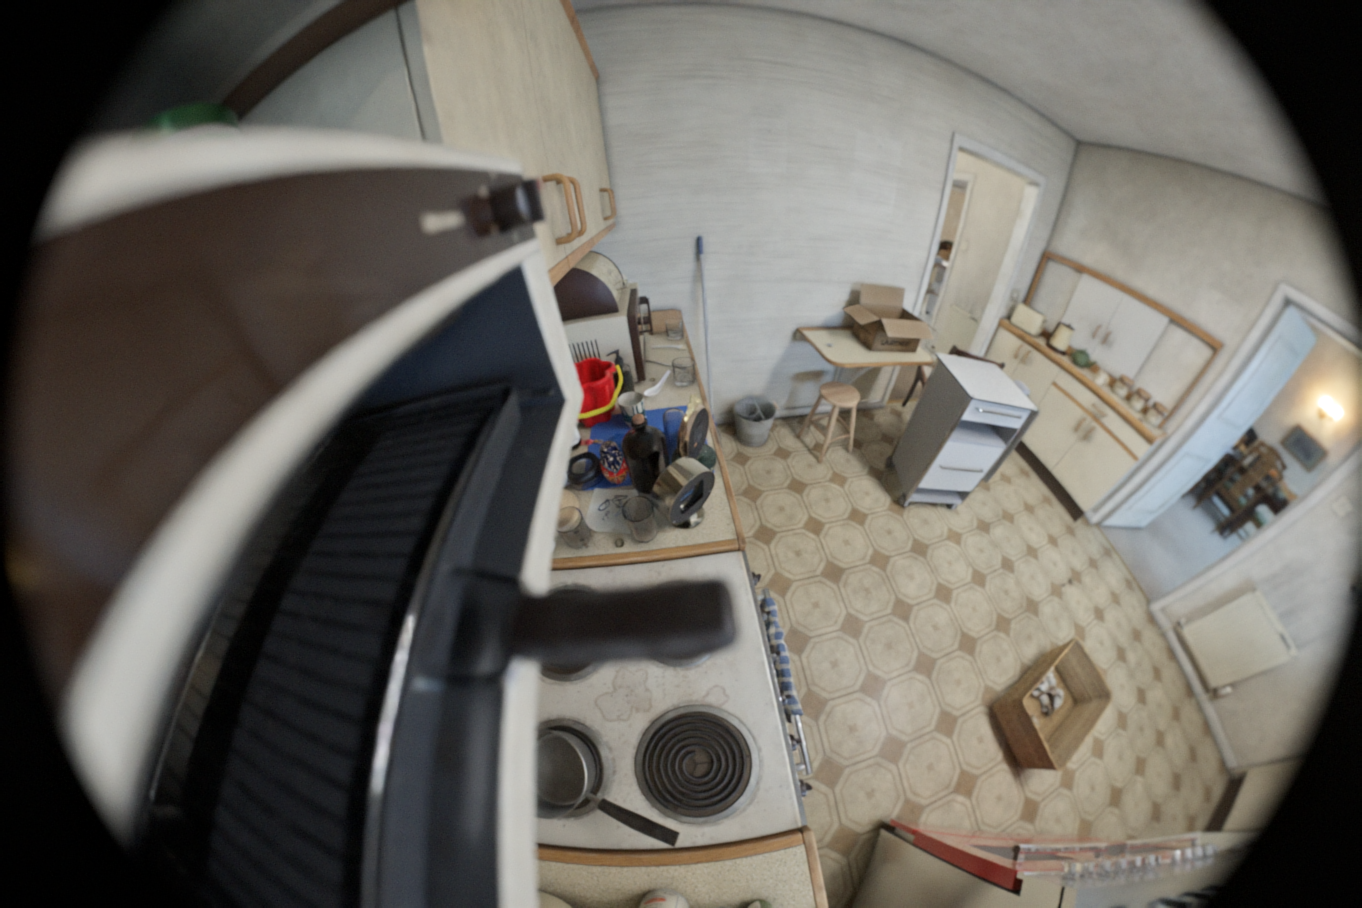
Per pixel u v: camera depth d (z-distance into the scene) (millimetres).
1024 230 1308
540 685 476
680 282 1602
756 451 2140
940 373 1342
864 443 2132
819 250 1515
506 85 216
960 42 485
